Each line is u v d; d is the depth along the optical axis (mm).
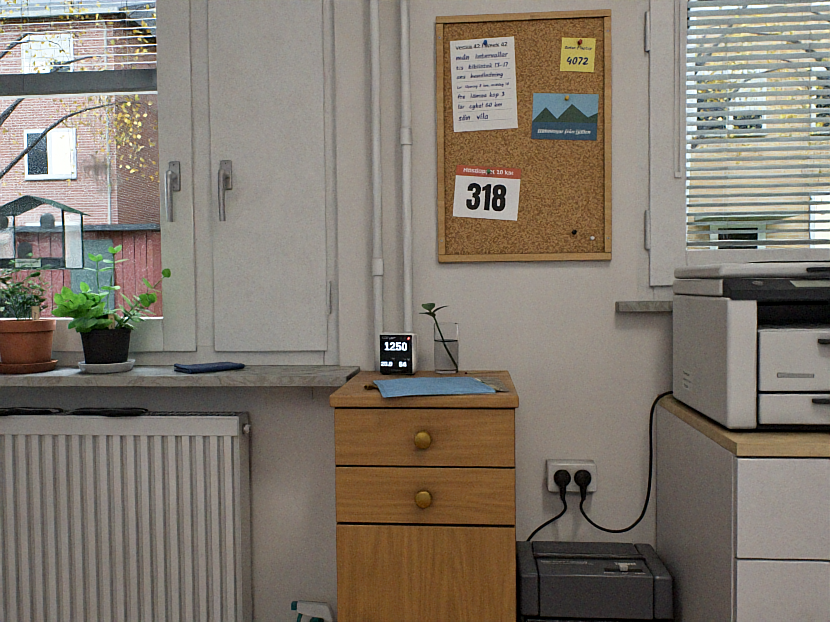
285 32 1796
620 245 1729
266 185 1814
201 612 1740
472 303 1764
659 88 1725
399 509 1355
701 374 1410
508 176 1733
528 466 1767
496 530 1341
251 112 1810
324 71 1804
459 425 1340
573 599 1519
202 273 1849
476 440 1338
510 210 1736
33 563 1781
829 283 1263
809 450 1186
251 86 1808
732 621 1228
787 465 1192
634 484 1747
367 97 1768
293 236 1813
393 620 1363
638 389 1738
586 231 1723
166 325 1849
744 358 1261
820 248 1708
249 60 1806
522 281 1752
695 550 1424
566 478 1696
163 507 1742
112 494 1757
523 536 1774
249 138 1813
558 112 1718
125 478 1753
